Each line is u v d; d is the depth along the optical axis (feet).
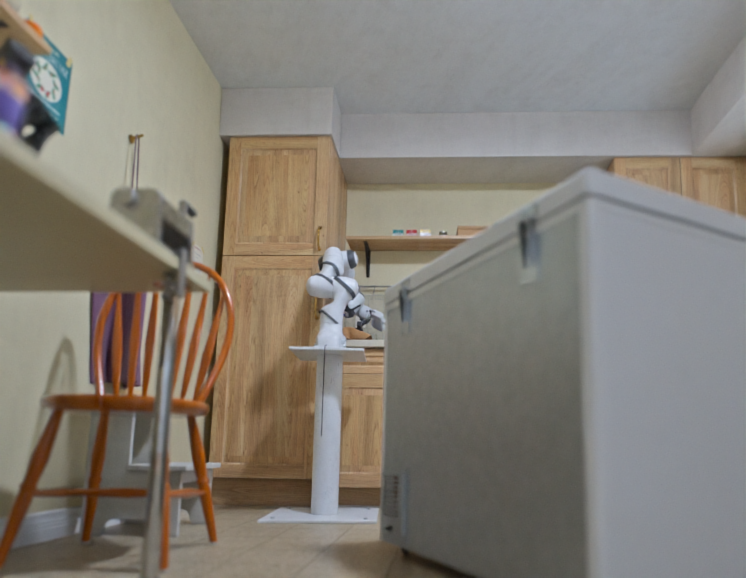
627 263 3.453
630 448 3.278
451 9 8.770
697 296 3.732
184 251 4.210
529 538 3.627
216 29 9.266
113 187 7.272
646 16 8.852
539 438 3.614
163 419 4.356
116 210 4.002
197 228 9.766
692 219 3.786
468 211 12.349
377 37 9.392
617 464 3.215
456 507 4.455
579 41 9.414
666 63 9.914
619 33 9.220
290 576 4.525
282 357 10.053
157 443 4.320
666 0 8.533
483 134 11.354
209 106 10.221
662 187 11.104
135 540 6.116
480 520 4.141
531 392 3.723
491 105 11.198
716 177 11.077
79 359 6.620
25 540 5.723
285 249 10.335
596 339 3.259
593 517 3.142
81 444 6.670
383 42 9.505
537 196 12.326
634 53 9.677
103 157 7.053
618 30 9.155
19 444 5.691
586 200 3.385
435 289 5.061
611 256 3.394
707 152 11.009
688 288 3.698
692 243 3.774
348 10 8.821
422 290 5.277
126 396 4.762
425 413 5.050
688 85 10.498
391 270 12.239
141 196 4.004
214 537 5.917
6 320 5.507
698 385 3.629
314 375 9.976
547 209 3.698
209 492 5.875
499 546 3.908
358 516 8.208
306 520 7.682
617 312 3.361
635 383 3.361
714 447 3.631
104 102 7.064
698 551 3.444
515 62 9.947
